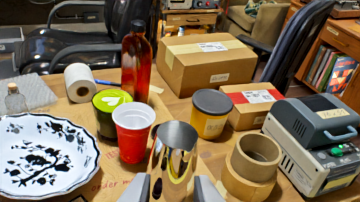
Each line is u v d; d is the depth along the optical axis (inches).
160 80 34.99
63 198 21.18
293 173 24.71
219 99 27.76
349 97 85.81
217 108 26.61
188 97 33.11
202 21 110.51
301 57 55.03
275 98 31.16
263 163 21.35
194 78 31.77
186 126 21.18
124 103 23.58
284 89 54.78
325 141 23.83
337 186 24.77
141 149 23.63
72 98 28.90
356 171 24.37
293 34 43.13
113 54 66.83
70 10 110.81
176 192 20.74
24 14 105.21
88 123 27.54
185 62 30.61
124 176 23.44
